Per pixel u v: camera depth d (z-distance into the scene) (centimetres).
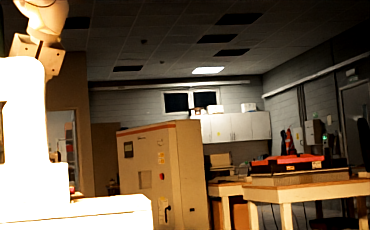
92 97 1293.1
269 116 1337.4
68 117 1278.4
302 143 1133.4
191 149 473.2
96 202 105.1
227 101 1354.7
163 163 468.6
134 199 105.2
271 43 1029.2
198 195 472.0
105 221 95.2
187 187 466.8
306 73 1132.1
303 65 1143.8
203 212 472.9
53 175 105.1
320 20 885.5
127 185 517.5
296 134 1159.4
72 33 845.5
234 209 514.8
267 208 1205.1
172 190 458.6
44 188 103.9
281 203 345.8
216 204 518.2
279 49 1088.7
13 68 108.7
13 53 139.1
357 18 892.1
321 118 1079.0
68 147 1101.8
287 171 354.7
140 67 1160.1
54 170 105.3
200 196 473.0
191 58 1110.7
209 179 547.6
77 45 925.4
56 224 94.3
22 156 107.0
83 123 956.6
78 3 700.6
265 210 1157.3
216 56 1106.0
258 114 1332.6
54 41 138.7
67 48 941.0
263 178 367.1
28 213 93.8
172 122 465.9
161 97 1331.9
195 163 473.9
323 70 1034.4
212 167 547.8
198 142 478.0
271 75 1317.3
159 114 1319.6
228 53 1086.2
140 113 1311.2
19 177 102.1
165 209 459.3
